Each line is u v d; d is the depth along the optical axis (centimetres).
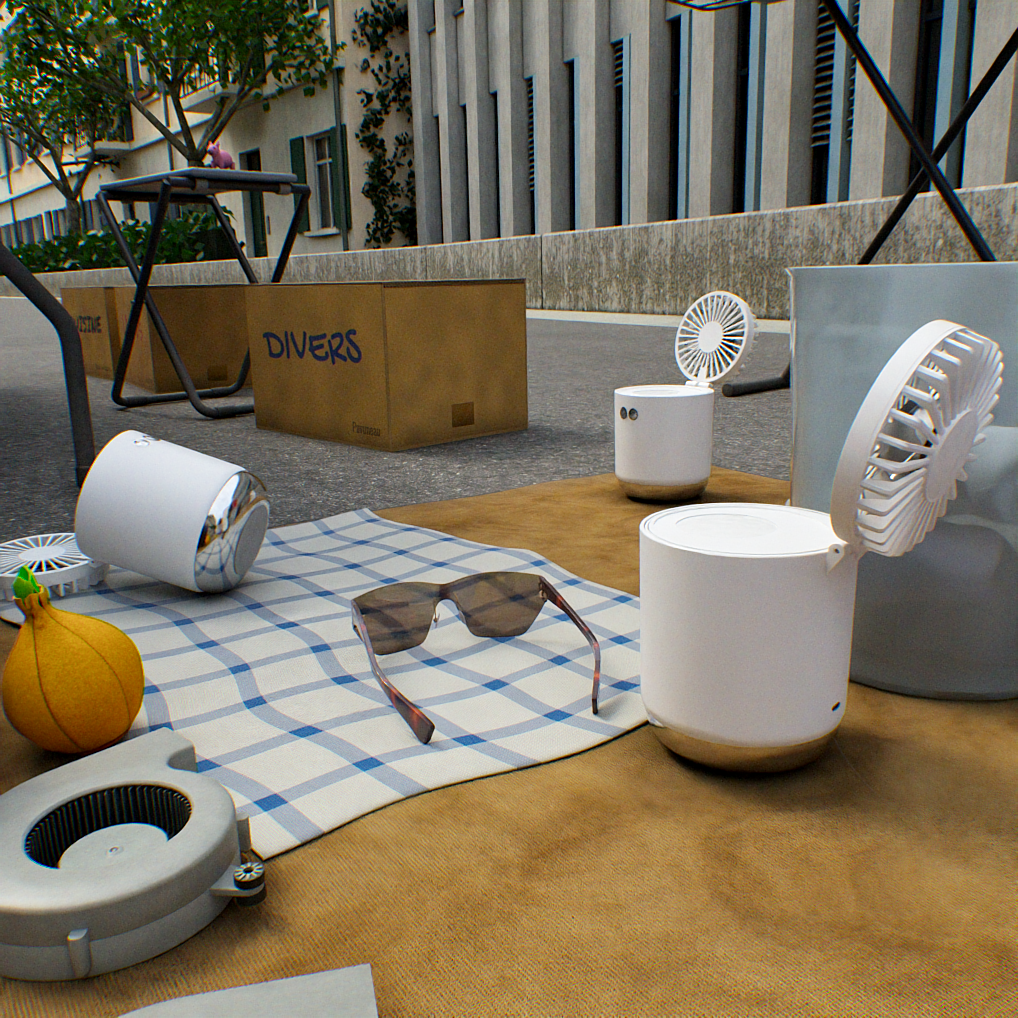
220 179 184.9
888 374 40.6
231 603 79.5
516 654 67.5
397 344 147.6
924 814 46.9
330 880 42.8
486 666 65.5
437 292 151.4
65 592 83.3
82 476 127.7
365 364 150.3
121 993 36.2
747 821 46.6
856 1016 34.3
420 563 89.5
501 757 52.9
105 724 53.0
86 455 127.4
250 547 81.3
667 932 38.9
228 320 239.9
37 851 41.8
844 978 36.1
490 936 38.9
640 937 38.7
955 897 40.6
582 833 45.9
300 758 53.5
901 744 53.8
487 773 51.3
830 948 37.7
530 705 59.4
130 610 78.3
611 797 49.0
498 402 164.0
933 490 43.4
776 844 44.7
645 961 37.3
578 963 37.3
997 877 41.9
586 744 54.2
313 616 76.0
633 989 35.9
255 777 51.4
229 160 189.5
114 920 36.9
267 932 39.4
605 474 127.9
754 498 112.6
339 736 55.9
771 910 40.1
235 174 183.8
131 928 37.3
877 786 49.5
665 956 37.6
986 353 42.1
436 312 151.9
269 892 42.1
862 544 44.3
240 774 51.8
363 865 43.8
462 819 47.2
